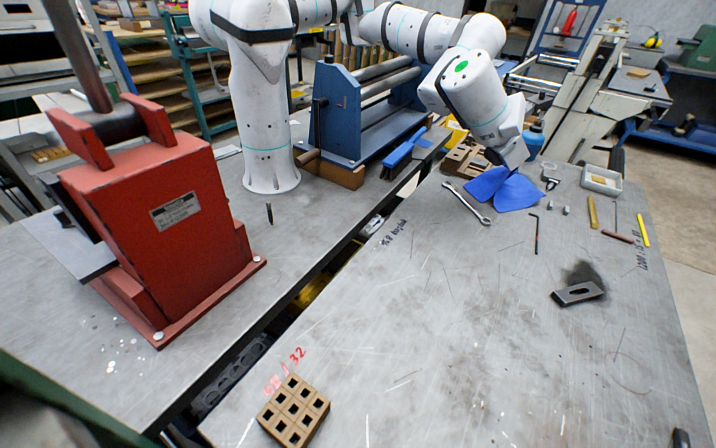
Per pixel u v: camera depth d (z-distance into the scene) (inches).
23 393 6.81
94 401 15.03
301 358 17.44
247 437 14.34
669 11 116.89
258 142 26.61
